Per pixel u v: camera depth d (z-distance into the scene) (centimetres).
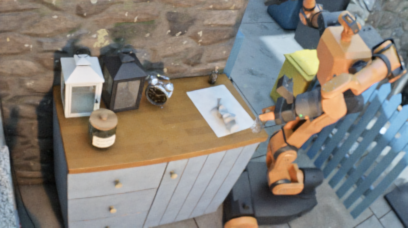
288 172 195.5
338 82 100.4
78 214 140.4
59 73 151.6
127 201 145.9
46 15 135.3
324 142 231.8
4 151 116.5
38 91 152.8
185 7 156.4
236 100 169.2
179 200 161.9
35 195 182.1
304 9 191.6
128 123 143.1
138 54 161.0
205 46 172.8
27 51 140.4
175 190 154.0
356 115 205.2
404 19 241.4
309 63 287.2
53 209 176.9
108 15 145.1
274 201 191.3
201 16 162.1
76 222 144.4
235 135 147.7
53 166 183.8
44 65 146.8
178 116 152.6
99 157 124.1
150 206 157.4
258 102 303.5
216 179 161.7
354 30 136.9
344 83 98.4
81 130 134.0
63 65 136.0
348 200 198.3
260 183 203.8
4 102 149.5
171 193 154.5
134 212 154.6
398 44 258.7
